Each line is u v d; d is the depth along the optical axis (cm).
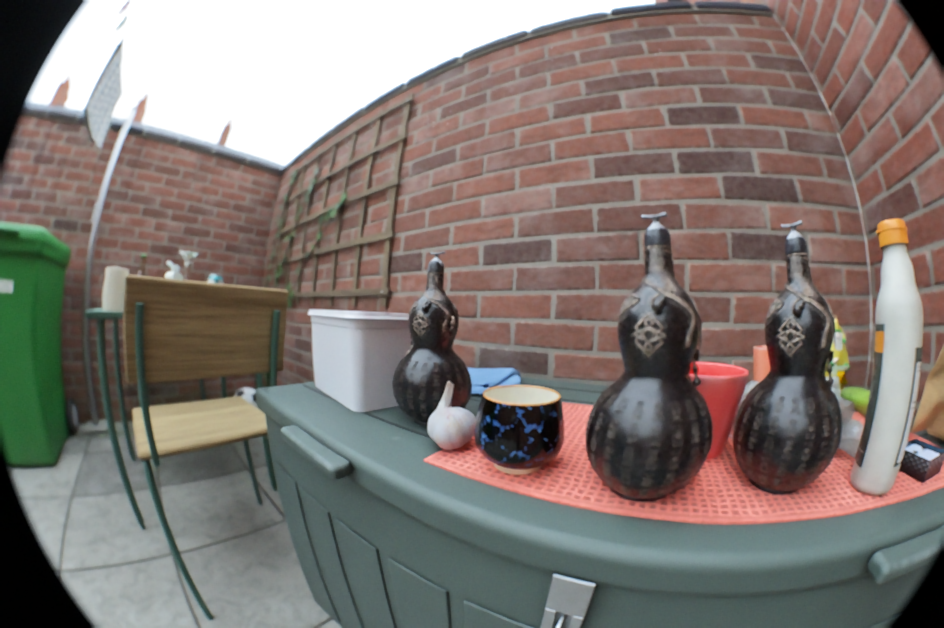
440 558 21.9
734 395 22.4
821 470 11.4
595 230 71.4
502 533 17.8
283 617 33.5
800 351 14.9
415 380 35.4
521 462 23.1
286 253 153.4
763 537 10.7
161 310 32.5
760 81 45.2
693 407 17.5
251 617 28.9
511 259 82.4
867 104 18.6
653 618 12.3
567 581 14.7
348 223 123.0
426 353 37.6
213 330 43.5
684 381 19.2
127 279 25.3
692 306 19.3
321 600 37.8
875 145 21.3
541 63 79.4
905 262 8.0
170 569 26.9
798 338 14.9
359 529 28.1
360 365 40.0
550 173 77.6
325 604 37.1
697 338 19.1
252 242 168.7
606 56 68.4
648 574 12.5
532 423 23.5
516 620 17.6
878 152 21.1
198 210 128.5
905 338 7.5
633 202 66.6
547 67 78.2
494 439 23.9
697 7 49.6
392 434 33.4
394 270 105.1
